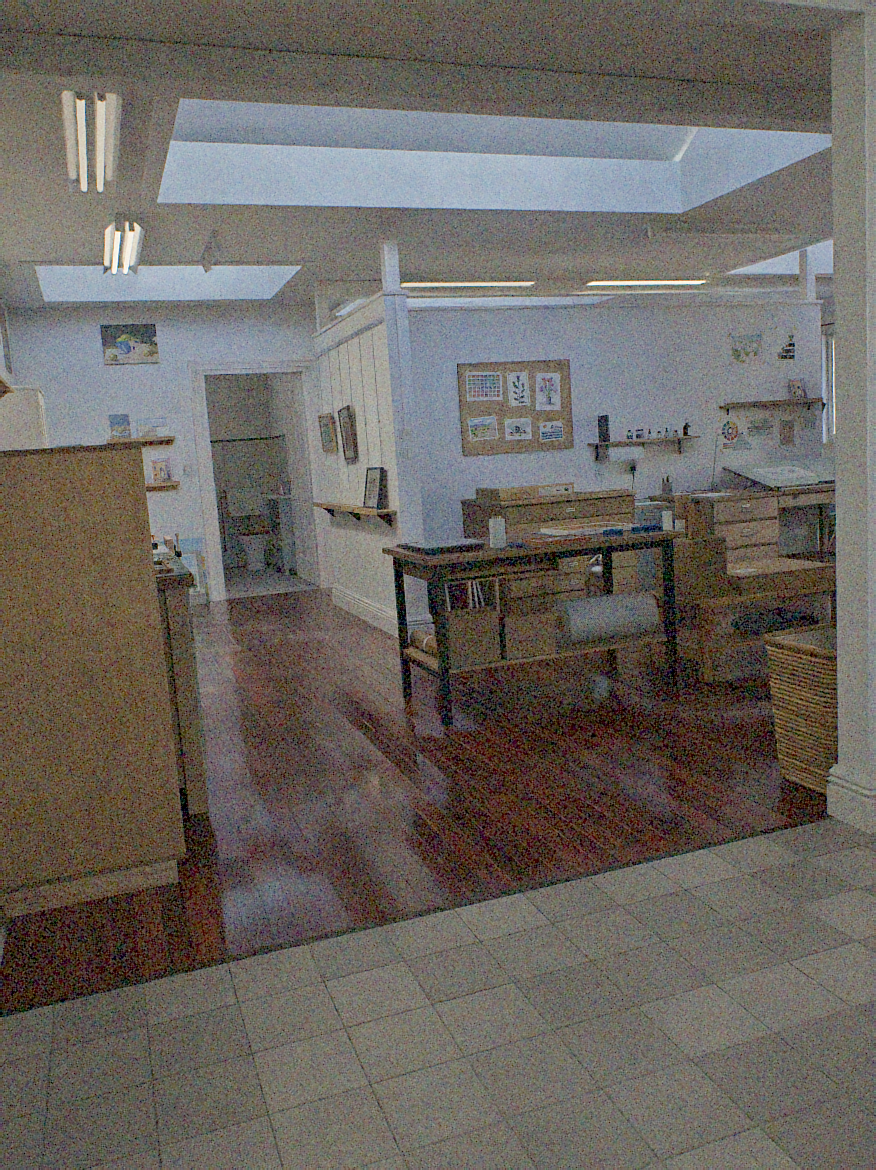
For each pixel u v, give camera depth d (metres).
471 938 2.363
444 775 3.565
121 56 3.126
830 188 5.767
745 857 2.706
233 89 3.285
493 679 4.988
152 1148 1.710
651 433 7.326
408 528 6.058
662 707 4.258
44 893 2.675
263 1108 1.793
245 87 3.275
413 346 6.610
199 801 3.343
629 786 3.320
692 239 6.599
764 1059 1.834
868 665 2.765
